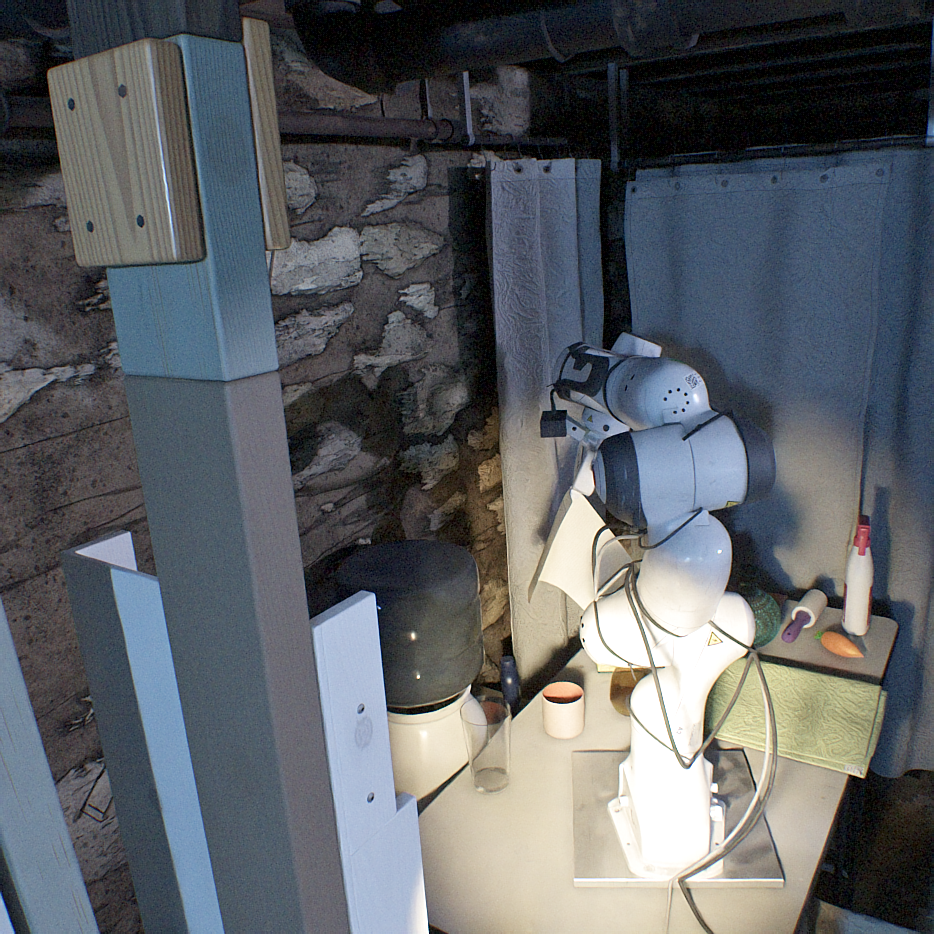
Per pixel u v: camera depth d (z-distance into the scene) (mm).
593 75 2594
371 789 550
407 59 862
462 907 1206
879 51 2187
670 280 2182
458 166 1877
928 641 2227
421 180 1749
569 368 1323
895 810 2340
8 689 482
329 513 1665
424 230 1788
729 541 1001
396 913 590
